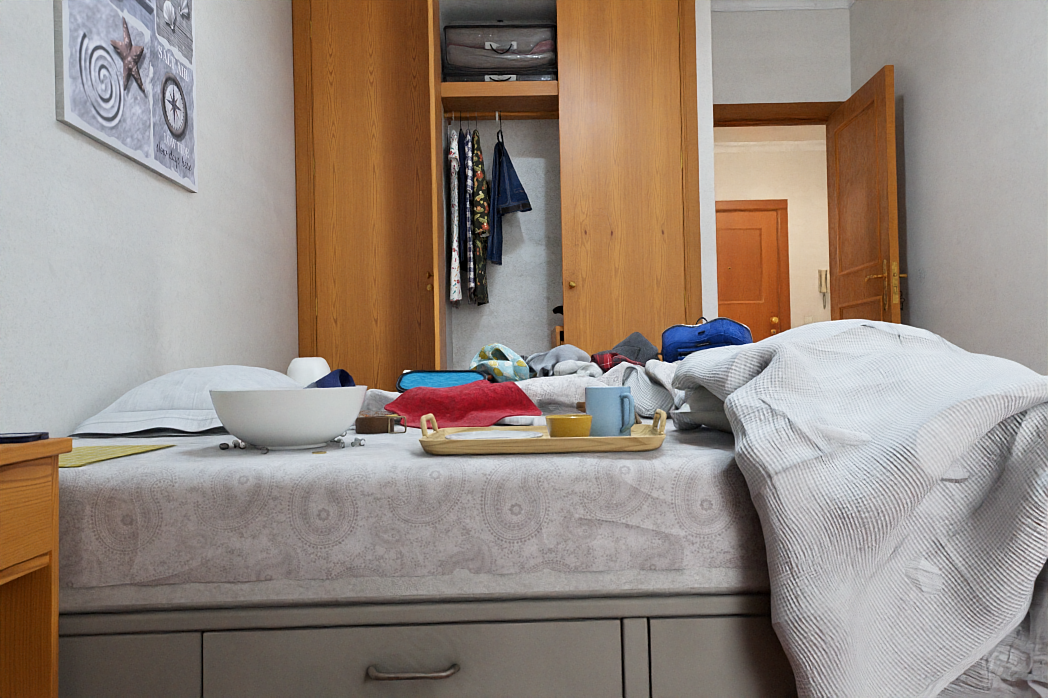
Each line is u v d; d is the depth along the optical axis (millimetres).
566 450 1307
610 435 1434
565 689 1256
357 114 4006
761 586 1269
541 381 2056
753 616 1269
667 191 4025
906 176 4038
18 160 1764
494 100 4276
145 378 2332
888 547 1197
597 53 4035
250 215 3296
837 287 4545
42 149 1854
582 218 4014
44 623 1181
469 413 2053
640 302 4010
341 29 4014
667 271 4016
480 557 1256
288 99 3909
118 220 2196
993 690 1142
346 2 4017
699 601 1265
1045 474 1102
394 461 1289
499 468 1271
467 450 1313
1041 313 3044
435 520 1255
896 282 3829
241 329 3155
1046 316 3016
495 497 1258
